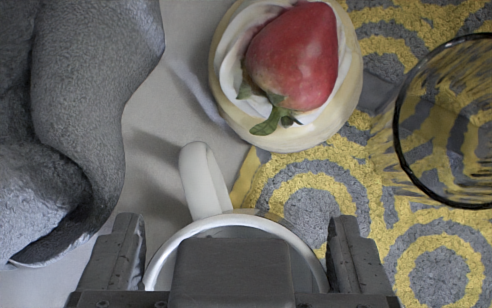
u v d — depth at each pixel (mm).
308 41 282
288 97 288
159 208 367
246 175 357
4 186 318
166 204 367
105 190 333
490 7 335
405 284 359
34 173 330
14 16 323
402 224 355
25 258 352
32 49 333
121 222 268
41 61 323
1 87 355
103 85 324
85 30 318
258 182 357
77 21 319
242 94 304
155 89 358
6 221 320
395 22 340
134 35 332
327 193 355
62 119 308
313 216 358
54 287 379
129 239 256
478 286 356
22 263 354
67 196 339
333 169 353
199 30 352
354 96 320
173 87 357
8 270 380
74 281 377
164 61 355
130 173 366
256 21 300
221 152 360
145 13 333
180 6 350
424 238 355
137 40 334
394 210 354
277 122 299
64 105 309
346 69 302
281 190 357
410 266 358
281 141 321
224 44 306
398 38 341
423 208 352
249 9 299
